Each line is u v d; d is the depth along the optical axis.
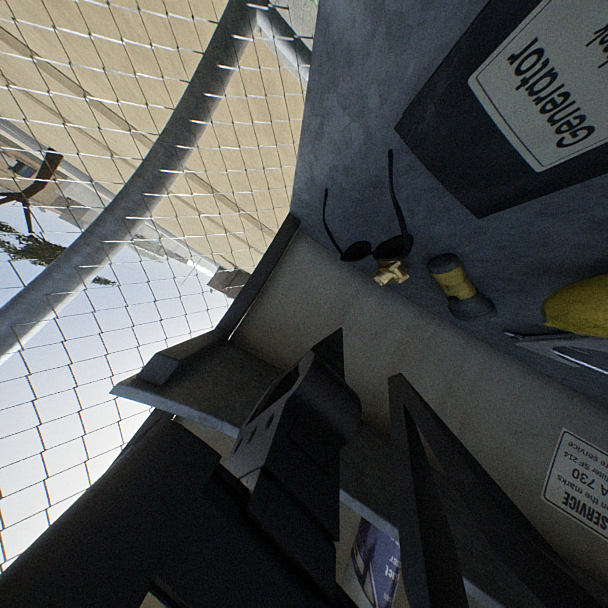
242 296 0.405
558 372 0.528
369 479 0.280
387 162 0.230
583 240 0.228
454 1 0.146
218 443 0.428
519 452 0.552
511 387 0.558
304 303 0.469
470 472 0.076
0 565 0.466
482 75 0.150
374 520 0.233
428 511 0.084
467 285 0.323
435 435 0.088
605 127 0.152
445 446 0.084
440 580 0.076
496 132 0.168
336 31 0.179
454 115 0.169
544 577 0.060
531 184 0.187
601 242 0.224
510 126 0.163
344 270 0.492
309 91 0.218
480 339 0.551
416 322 0.524
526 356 0.524
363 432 0.417
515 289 0.323
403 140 0.194
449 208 0.245
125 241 0.502
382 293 0.510
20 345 0.471
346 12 0.169
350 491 0.235
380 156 0.229
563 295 0.237
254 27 0.606
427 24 0.156
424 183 0.232
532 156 0.172
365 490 0.254
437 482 0.443
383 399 0.500
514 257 0.272
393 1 0.156
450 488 0.463
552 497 0.558
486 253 0.282
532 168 0.178
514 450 0.550
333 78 0.200
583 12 0.126
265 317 0.450
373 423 0.492
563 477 0.565
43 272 0.477
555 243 0.239
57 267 0.478
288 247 0.465
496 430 0.546
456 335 0.541
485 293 0.360
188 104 0.535
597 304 0.218
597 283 0.224
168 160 0.528
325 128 0.236
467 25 0.150
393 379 0.118
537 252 0.255
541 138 0.163
